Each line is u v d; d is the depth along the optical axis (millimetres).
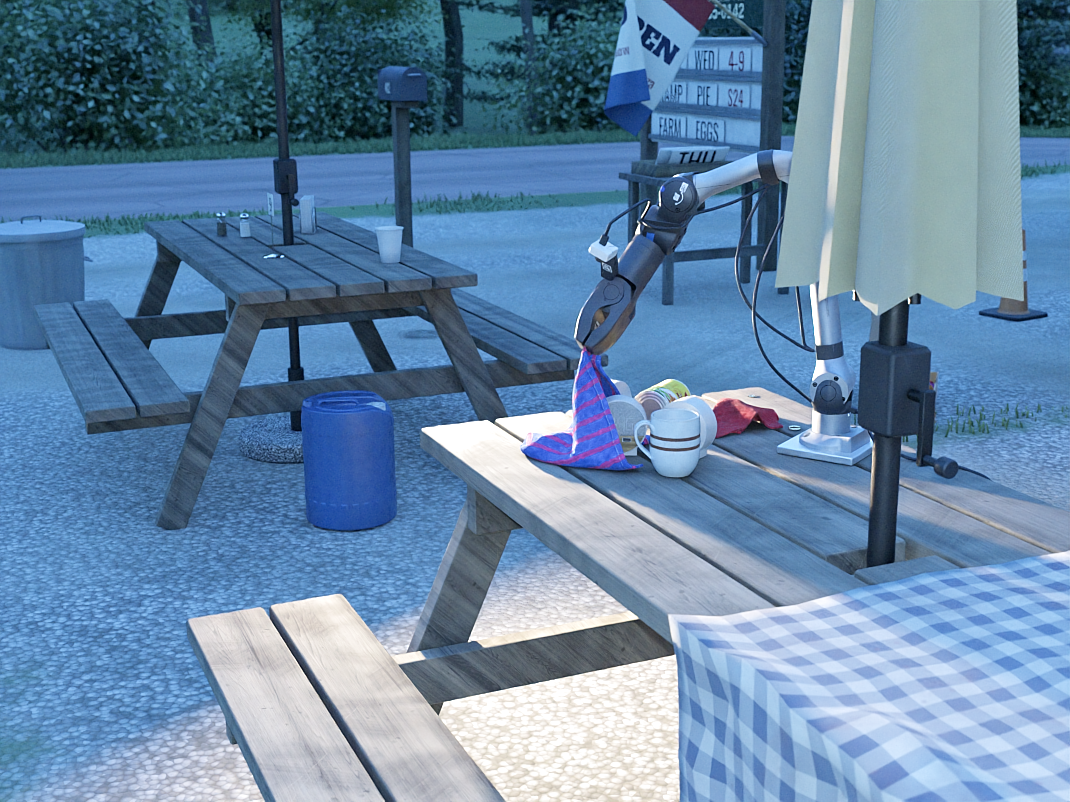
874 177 1710
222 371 4240
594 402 2372
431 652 2454
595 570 1941
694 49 9400
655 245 2404
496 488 2265
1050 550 1969
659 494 2213
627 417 2393
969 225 1731
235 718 2141
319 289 4122
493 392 4619
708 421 2368
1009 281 1788
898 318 1847
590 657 2565
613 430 2339
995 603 1774
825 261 1789
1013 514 2104
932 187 1724
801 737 1471
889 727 1420
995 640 1667
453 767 1987
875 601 1783
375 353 5919
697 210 2432
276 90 4818
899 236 1726
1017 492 2205
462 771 1976
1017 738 1433
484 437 2539
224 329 5593
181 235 5221
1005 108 1740
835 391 2348
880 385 1851
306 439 4237
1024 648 1644
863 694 1533
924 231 1737
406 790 1927
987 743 1424
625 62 8142
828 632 1693
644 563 1924
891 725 1423
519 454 2433
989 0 1707
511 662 2499
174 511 4279
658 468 2294
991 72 1726
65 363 4512
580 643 2549
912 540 2012
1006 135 1747
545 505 2166
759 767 1557
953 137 1708
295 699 2197
